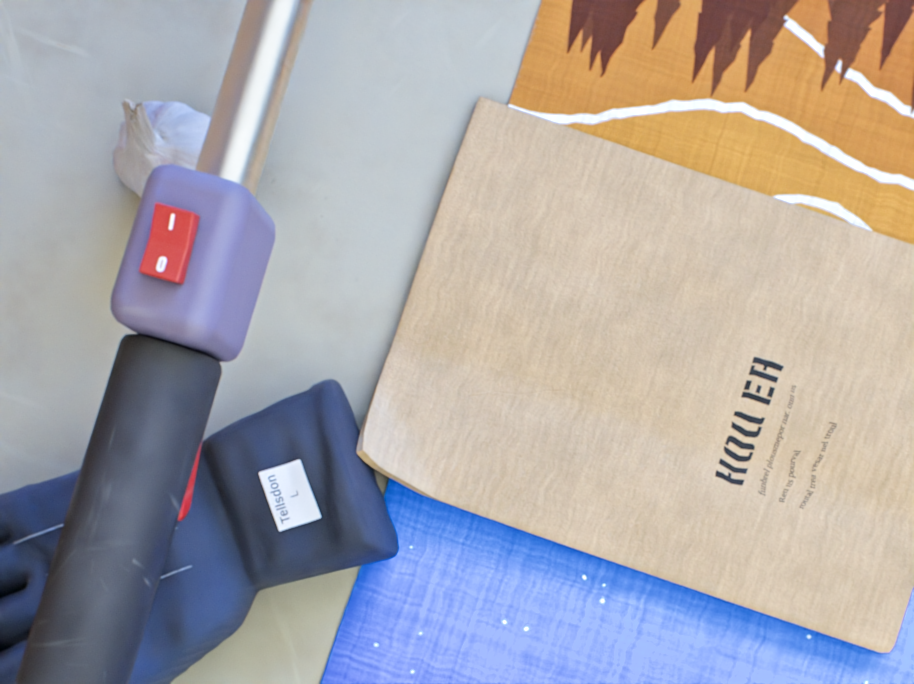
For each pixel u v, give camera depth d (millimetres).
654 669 583
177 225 434
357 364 589
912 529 580
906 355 584
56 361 588
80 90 593
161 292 441
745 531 578
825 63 594
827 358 584
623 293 584
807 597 577
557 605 584
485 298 583
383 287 591
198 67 594
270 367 589
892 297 585
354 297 590
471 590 584
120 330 589
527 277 584
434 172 593
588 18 595
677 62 594
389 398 576
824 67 594
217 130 463
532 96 593
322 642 584
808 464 582
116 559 447
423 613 583
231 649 584
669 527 577
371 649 583
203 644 550
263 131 469
